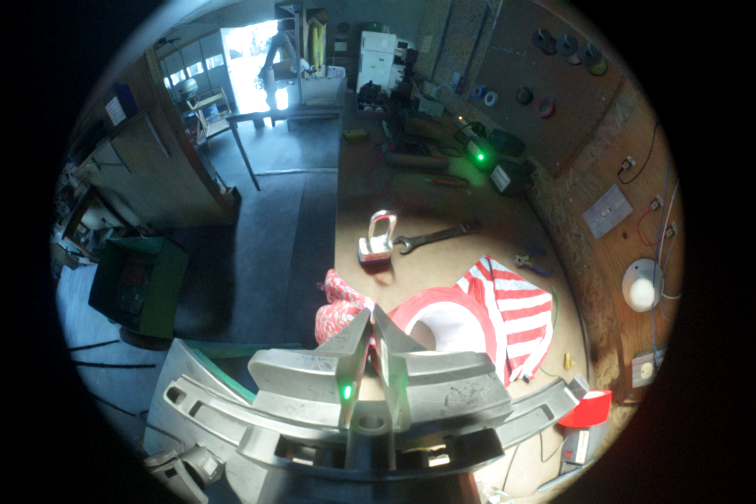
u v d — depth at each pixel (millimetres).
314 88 1228
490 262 289
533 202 433
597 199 209
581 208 259
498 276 256
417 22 2154
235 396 151
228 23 1425
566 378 167
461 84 635
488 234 334
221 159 1783
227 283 1034
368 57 2585
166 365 139
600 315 193
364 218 317
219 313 917
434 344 215
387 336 74
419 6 1771
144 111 295
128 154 447
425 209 347
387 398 65
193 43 1390
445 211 351
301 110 948
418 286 259
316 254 1244
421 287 259
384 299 244
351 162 405
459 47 565
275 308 1008
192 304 898
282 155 1859
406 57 567
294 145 1995
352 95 764
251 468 92
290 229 1330
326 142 2077
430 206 353
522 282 254
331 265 1213
